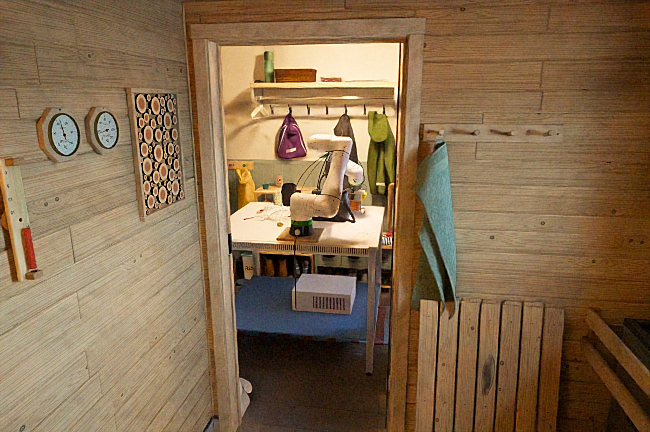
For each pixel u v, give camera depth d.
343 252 2.657
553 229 1.840
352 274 4.126
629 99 1.681
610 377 1.664
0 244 1.040
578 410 2.017
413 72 1.764
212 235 2.072
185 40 1.877
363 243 2.700
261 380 2.834
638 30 1.628
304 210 2.727
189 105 1.942
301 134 4.174
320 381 2.823
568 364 1.972
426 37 1.737
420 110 1.809
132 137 1.528
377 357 3.082
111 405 1.481
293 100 4.176
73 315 1.289
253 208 3.563
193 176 2.026
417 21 1.715
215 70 1.955
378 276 3.723
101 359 1.421
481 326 1.898
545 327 1.859
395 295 2.106
